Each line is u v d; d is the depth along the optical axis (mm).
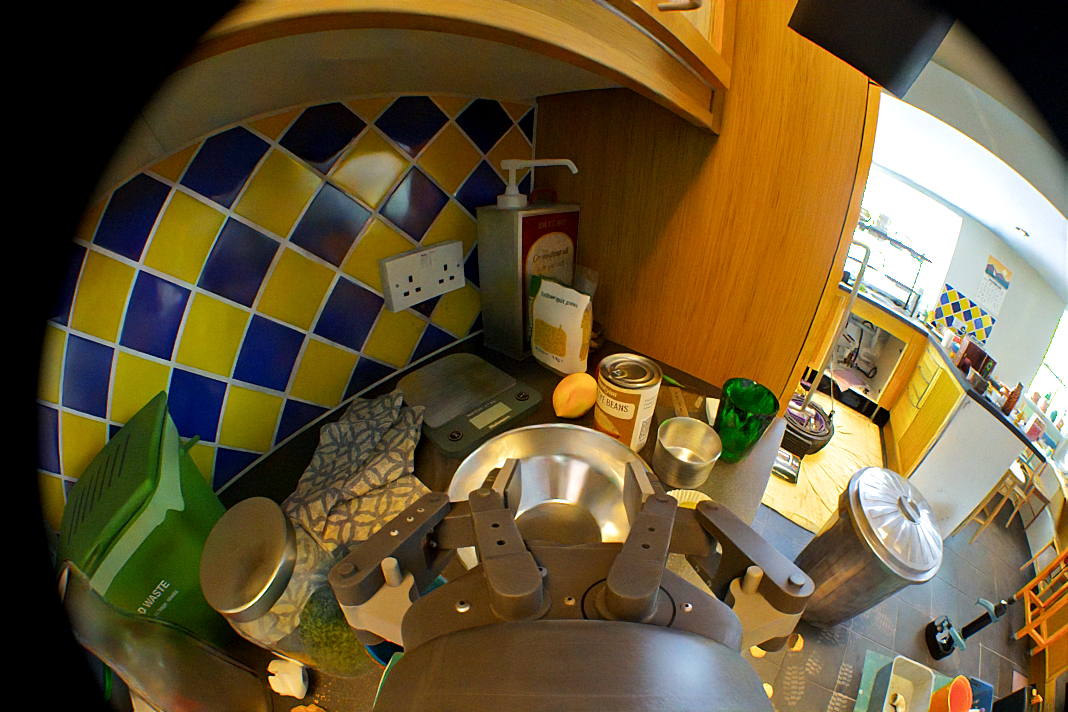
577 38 122
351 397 492
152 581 91
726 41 199
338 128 242
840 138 251
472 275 594
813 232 361
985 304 1327
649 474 162
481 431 441
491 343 630
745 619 76
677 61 205
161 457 123
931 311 1649
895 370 2037
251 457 355
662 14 126
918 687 695
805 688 865
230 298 246
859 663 896
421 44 145
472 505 115
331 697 186
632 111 393
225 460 311
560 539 352
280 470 367
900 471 1506
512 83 322
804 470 1720
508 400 494
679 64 210
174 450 158
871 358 2362
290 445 404
